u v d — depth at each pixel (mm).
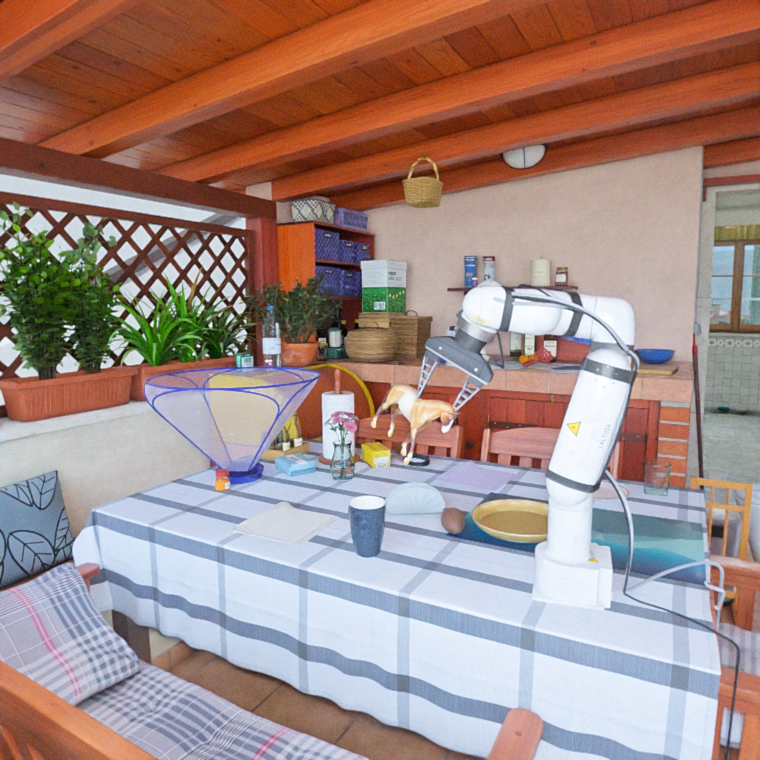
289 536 1340
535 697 965
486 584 1105
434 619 1046
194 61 1833
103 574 1532
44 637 1202
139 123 2075
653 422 2426
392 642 1091
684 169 2949
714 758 1048
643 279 3110
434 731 1065
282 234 3339
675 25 1742
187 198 2737
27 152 2047
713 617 971
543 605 1023
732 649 1309
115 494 2253
